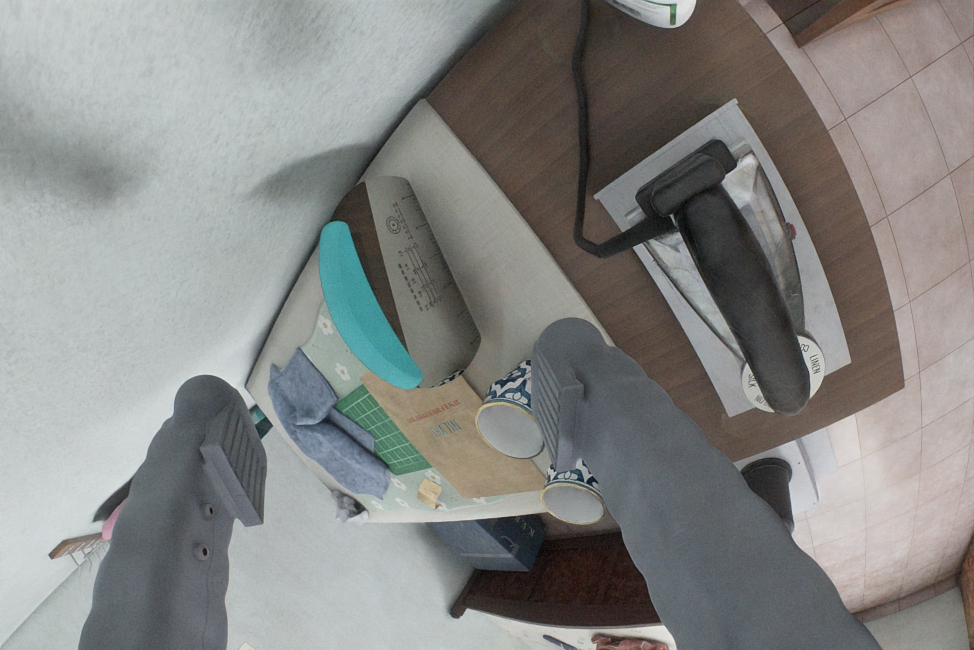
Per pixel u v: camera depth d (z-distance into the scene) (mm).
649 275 303
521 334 380
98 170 112
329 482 879
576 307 341
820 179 196
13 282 90
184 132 151
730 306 138
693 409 339
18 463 154
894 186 556
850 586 1117
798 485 850
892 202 578
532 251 334
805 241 212
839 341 224
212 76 134
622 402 108
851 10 265
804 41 495
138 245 188
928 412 680
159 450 86
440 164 329
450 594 1875
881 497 886
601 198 277
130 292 216
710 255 136
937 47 268
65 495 301
